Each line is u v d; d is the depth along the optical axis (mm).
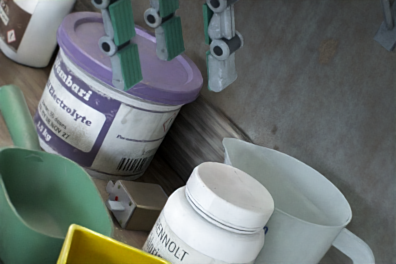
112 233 854
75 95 1010
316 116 1030
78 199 918
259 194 815
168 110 1034
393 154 963
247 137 1095
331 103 1017
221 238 784
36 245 813
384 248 967
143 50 1075
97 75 983
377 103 978
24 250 819
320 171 1024
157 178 1108
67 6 1174
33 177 924
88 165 1035
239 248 790
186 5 1168
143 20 1220
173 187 1107
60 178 931
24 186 923
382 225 969
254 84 1091
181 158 1134
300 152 1043
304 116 1041
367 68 987
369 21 988
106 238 783
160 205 996
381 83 975
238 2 1111
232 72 717
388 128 968
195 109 1121
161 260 793
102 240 783
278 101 1066
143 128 1027
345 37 1007
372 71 983
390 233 963
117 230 977
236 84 1109
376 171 976
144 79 996
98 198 897
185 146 1130
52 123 1033
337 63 1013
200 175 795
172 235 793
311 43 1037
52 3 1162
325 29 1025
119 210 982
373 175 979
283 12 1065
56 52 1276
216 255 786
